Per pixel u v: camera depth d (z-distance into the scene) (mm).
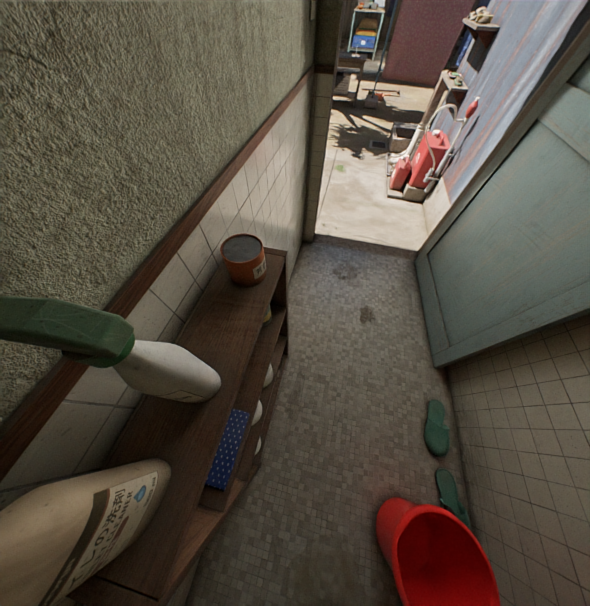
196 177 332
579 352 636
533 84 1042
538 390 722
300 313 1372
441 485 910
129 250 247
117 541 188
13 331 113
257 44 424
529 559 647
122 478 191
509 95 1201
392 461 963
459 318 1064
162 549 228
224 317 382
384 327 1330
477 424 927
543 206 744
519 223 824
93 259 210
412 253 1698
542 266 715
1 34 131
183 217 319
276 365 831
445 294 1206
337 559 798
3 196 145
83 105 177
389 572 783
